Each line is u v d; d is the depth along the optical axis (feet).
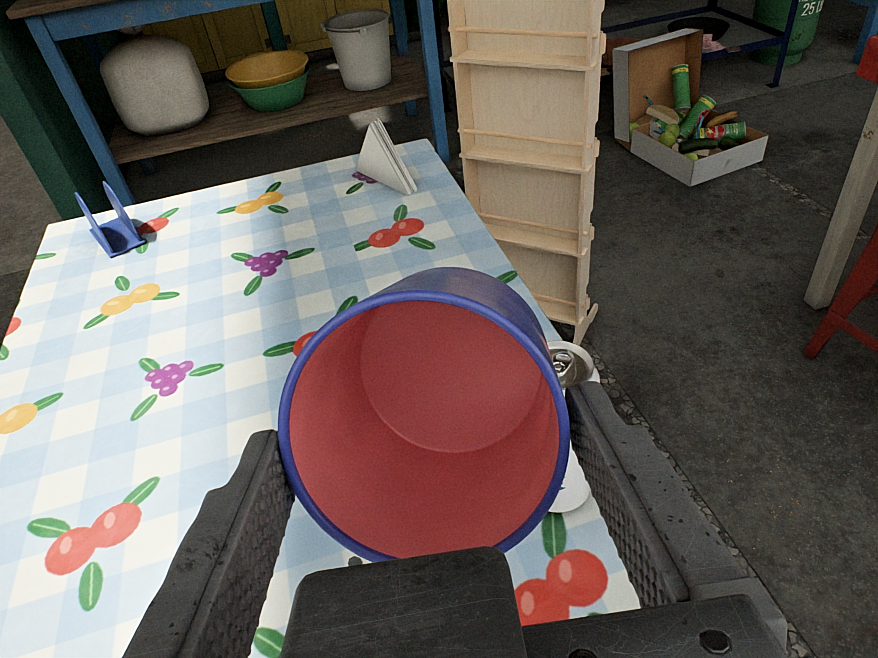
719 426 4.998
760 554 4.183
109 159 7.584
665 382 5.404
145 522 2.018
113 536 1.991
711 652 0.311
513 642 0.251
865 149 4.888
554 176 4.928
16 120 6.870
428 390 0.945
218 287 2.968
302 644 0.263
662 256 6.749
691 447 4.876
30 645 1.751
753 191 7.525
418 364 0.940
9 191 9.721
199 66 12.350
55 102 7.583
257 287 2.935
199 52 12.222
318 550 1.879
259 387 2.430
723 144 7.949
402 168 3.434
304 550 1.884
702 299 6.160
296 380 0.628
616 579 1.719
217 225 3.412
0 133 11.684
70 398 2.495
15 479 2.210
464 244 3.025
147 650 0.408
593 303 6.285
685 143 7.898
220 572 0.472
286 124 8.113
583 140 4.413
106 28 6.785
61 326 2.865
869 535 4.203
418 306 0.926
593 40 3.998
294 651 0.260
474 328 0.923
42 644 1.749
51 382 2.580
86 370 2.614
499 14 4.318
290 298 2.843
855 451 4.698
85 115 7.215
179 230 3.414
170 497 2.082
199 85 8.114
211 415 2.345
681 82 8.487
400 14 9.296
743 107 9.261
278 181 3.732
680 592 0.393
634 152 8.511
